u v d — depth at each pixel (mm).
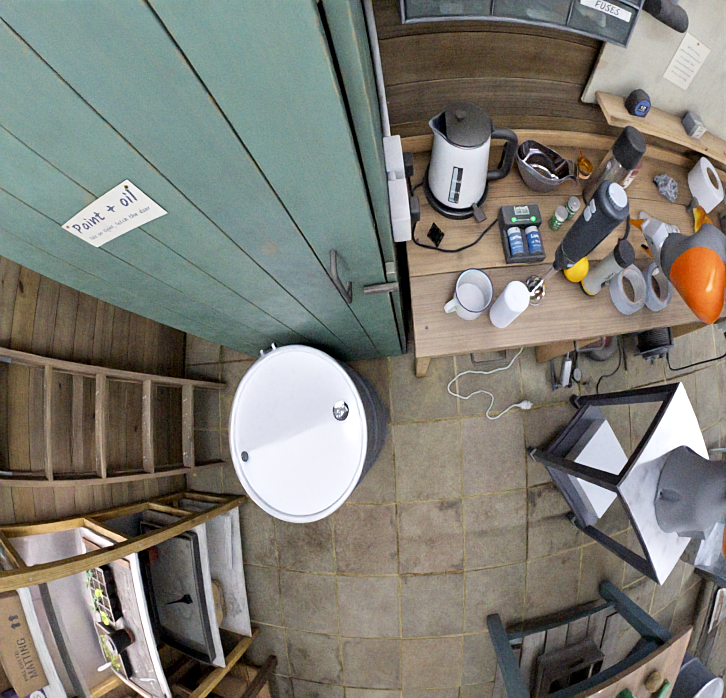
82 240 345
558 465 1032
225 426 1752
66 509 868
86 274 439
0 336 639
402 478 1519
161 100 196
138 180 277
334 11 173
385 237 504
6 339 671
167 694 710
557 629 1008
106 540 858
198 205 342
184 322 773
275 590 1539
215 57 176
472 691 1213
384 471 1542
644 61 362
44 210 256
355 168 317
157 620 1162
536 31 441
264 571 1569
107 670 730
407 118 720
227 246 445
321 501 879
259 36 169
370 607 1431
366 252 505
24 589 340
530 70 541
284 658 1453
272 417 949
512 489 1398
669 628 886
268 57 186
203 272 516
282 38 174
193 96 203
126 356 1378
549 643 1001
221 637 1541
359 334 1046
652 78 391
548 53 484
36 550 632
